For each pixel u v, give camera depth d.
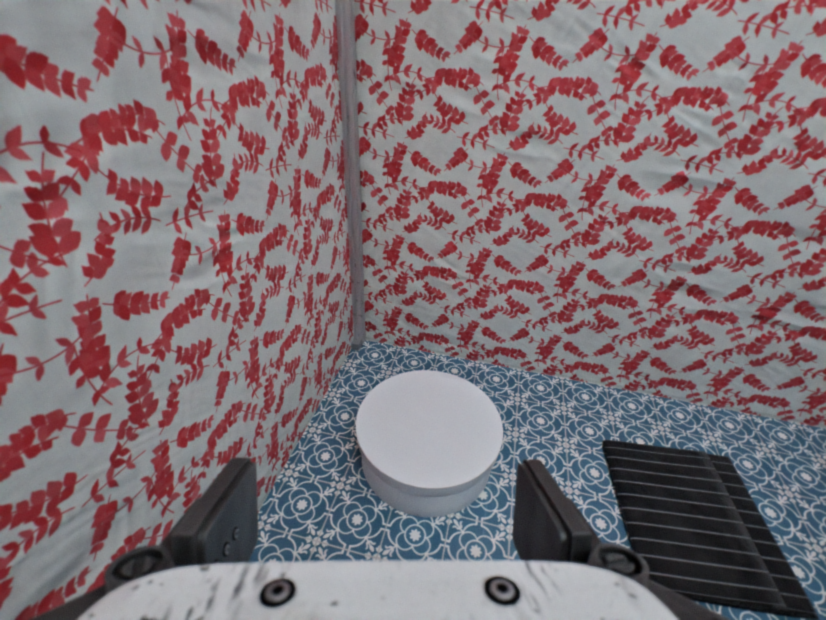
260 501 0.589
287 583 0.068
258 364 0.517
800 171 0.547
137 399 0.339
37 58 0.229
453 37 0.553
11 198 0.228
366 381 0.804
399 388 0.678
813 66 0.486
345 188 0.692
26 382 0.253
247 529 0.129
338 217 0.685
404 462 0.567
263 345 0.521
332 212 0.657
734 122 0.534
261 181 0.455
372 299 0.837
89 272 0.280
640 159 0.583
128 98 0.285
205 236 0.384
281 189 0.498
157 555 0.096
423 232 0.726
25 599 0.276
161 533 0.396
